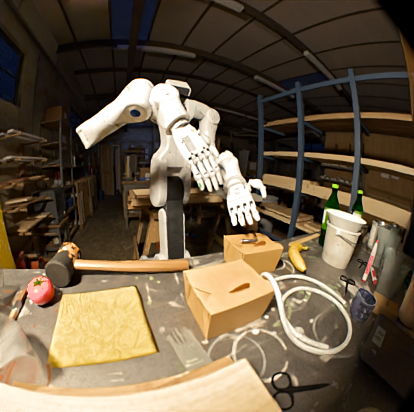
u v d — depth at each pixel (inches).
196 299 9.49
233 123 300.96
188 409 3.83
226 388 4.41
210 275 10.87
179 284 14.11
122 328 9.45
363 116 25.34
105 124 18.67
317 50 52.10
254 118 238.62
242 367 5.13
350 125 35.90
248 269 11.25
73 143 152.78
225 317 8.20
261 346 7.71
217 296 8.90
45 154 91.28
